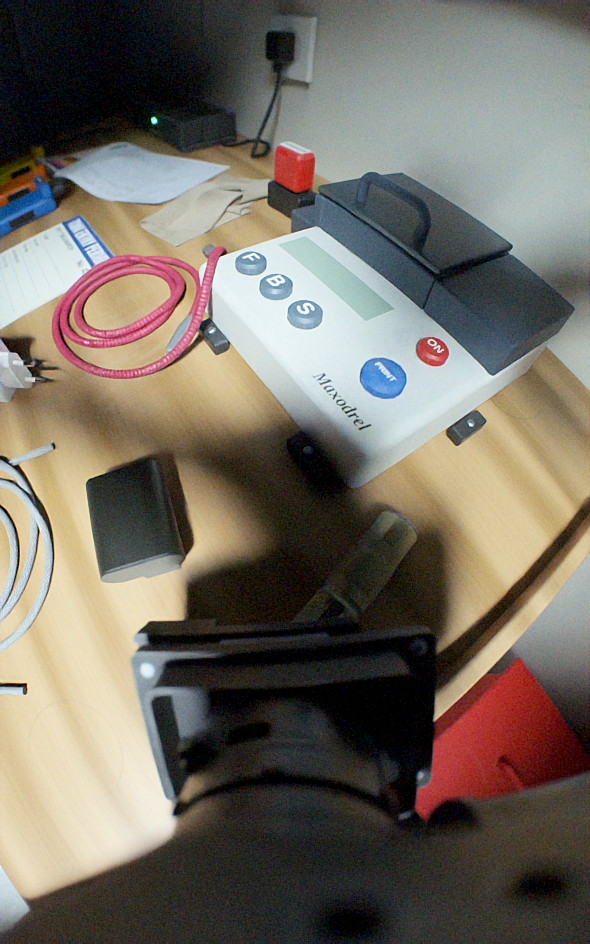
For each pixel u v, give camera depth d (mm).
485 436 269
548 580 203
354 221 249
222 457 249
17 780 155
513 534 238
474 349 227
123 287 317
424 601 218
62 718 175
